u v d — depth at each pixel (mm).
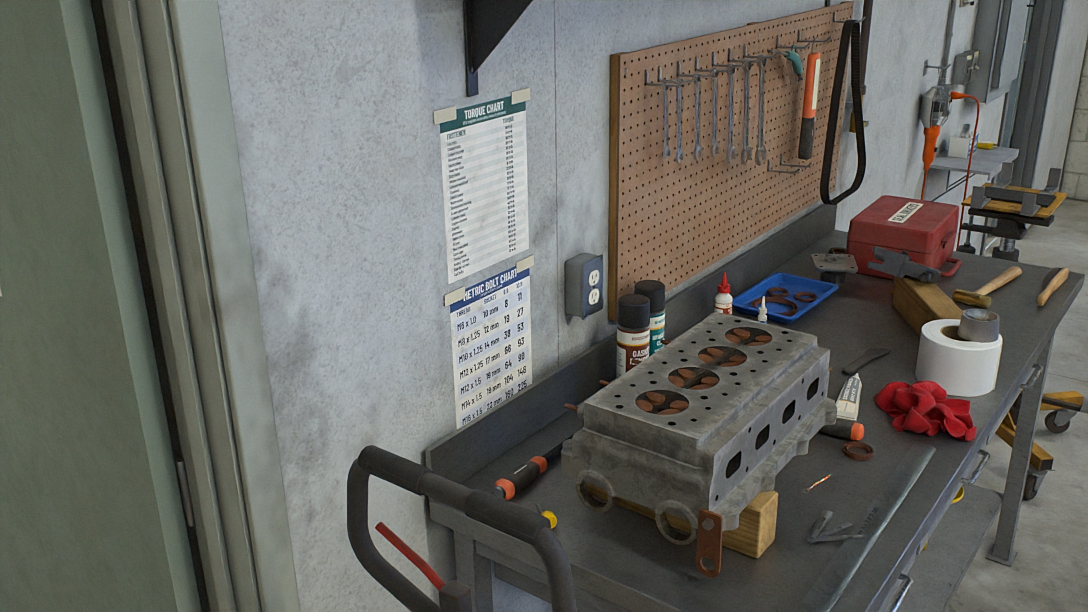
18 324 1498
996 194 3232
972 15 3820
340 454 1486
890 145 3337
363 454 1186
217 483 1365
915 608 2437
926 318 2207
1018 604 2744
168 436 1385
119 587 1576
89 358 1382
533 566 1611
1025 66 5344
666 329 2223
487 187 1632
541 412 1873
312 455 1439
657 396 1518
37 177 1308
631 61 1870
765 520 1489
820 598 1407
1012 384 2028
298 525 1447
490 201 1647
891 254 2351
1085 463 3417
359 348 1471
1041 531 3056
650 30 1941
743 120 2314
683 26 2042
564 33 1715
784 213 2641
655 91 1960
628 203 1968
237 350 1267
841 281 2566
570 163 1815
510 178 1677
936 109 3460
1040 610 2719
